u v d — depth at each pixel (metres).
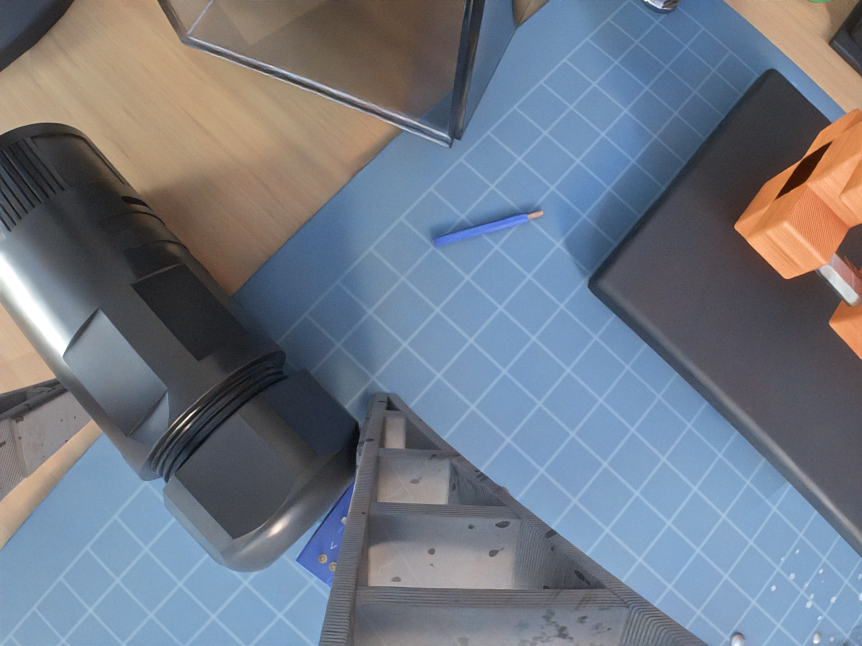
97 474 0.106
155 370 0.078
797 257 0.089
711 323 0.108
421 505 0.063
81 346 0.079
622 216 0.122
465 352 0.115
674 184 0.114
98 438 0.107
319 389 0.092
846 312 0.092
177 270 0.089
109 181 0.092
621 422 0.115
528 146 0.124
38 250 0.080
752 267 0.111
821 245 0.085
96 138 0.120
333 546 0.099
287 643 0.103
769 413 0.106
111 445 0.107
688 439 0.115
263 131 0.123
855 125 0.085
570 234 0.121
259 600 0.104
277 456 0.078
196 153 0.121
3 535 0.104
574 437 0.113
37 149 0.085
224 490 0.076
